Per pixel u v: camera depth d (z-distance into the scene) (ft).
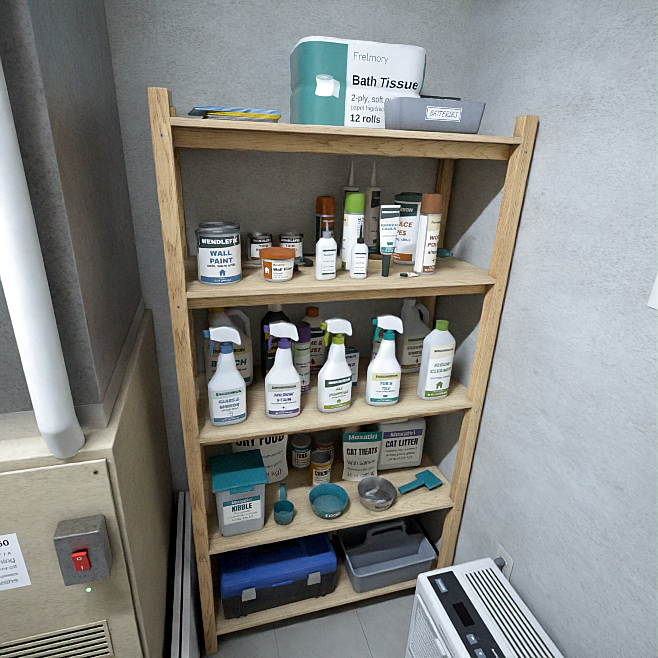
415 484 5.040
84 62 2.625
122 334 3.188
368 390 4.283
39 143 1.926
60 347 2.077
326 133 3.097
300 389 4.032
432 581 3.873
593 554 3.327
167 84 3.823
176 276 3.172
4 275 1.845
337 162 4.463
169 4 3.622
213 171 4.179
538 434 3.803
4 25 1.753
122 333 3.191
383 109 3.619
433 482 5.109
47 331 1.987
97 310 2.506
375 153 3.362
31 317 1.924
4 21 1.749
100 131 2.936
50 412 2.099
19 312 1.903
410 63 3.533
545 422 3.713
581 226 3.224
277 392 3.932
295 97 3.664
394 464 5.365
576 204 3.254
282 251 3.597
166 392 4.880
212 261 3.362
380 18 4.085
